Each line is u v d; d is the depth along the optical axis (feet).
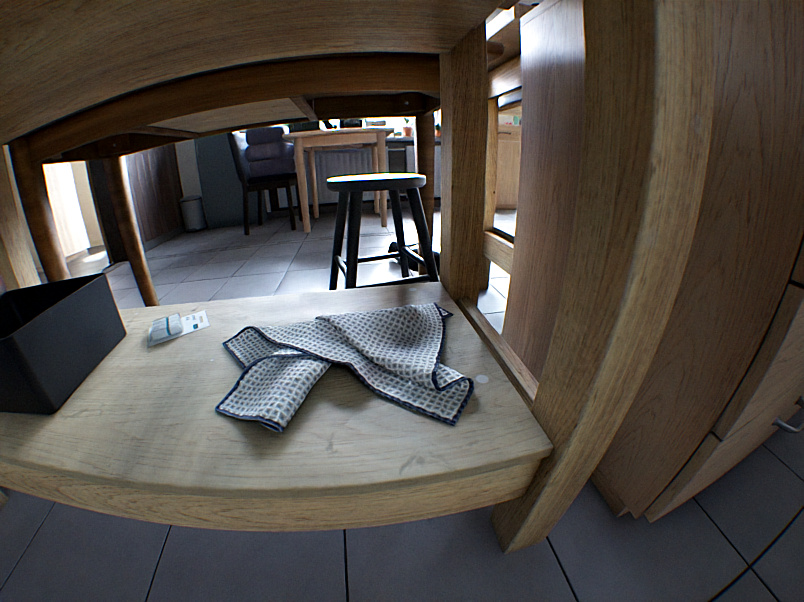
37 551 0.757
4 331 1.059
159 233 7.741
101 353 1.157
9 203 1.219
